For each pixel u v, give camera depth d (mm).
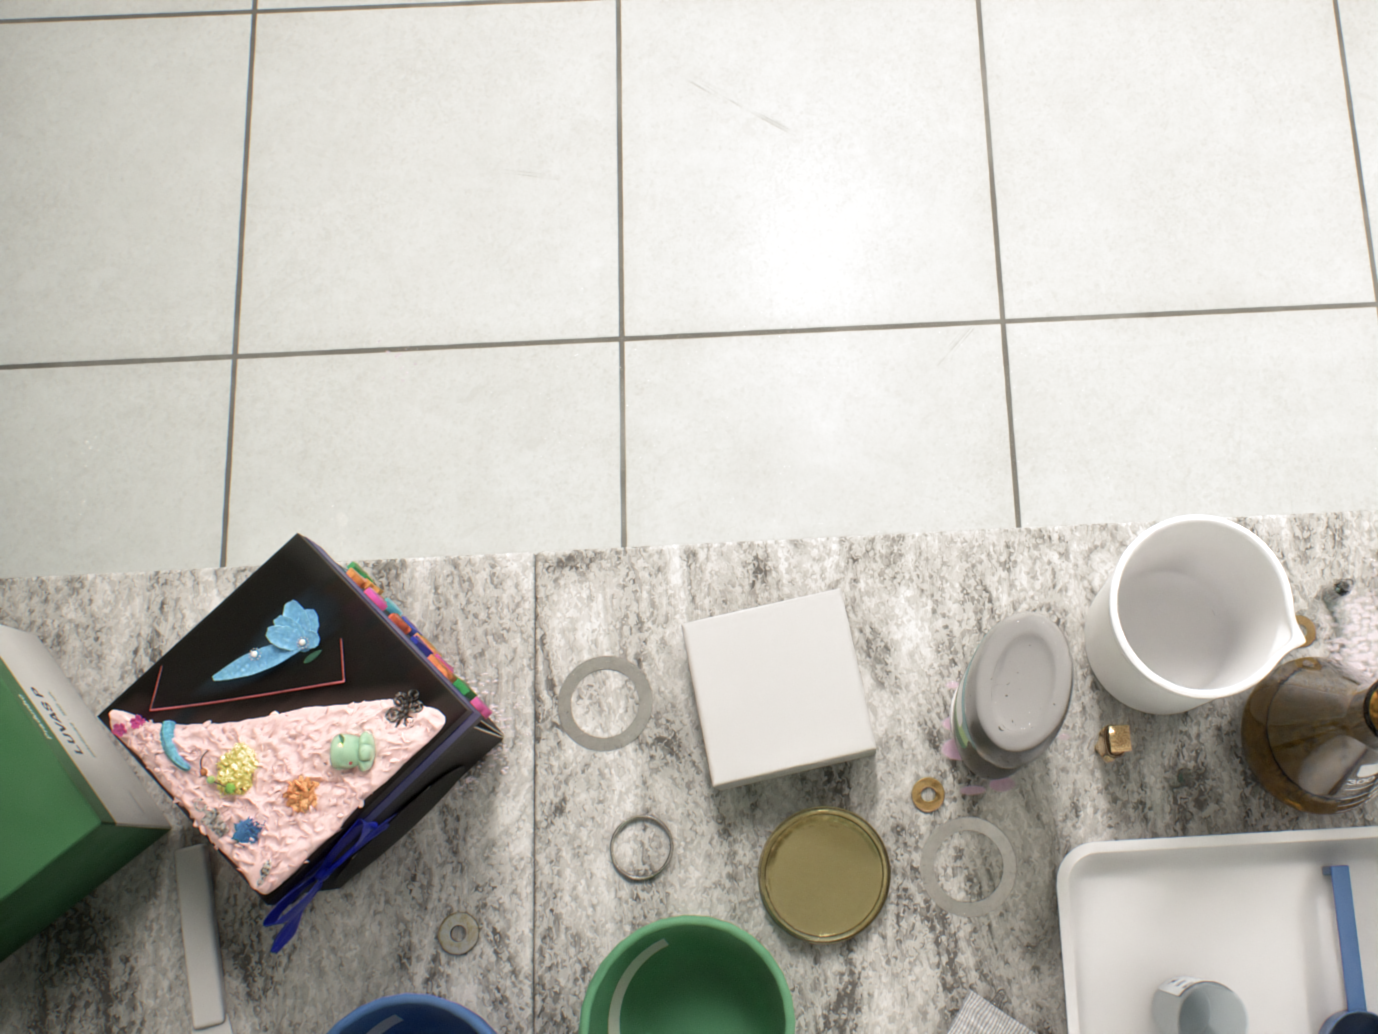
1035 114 2027
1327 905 909
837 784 924
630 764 925
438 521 1875
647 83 2029
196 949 886
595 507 1882
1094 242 1982
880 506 1888
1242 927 905
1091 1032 888
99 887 902
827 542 962
